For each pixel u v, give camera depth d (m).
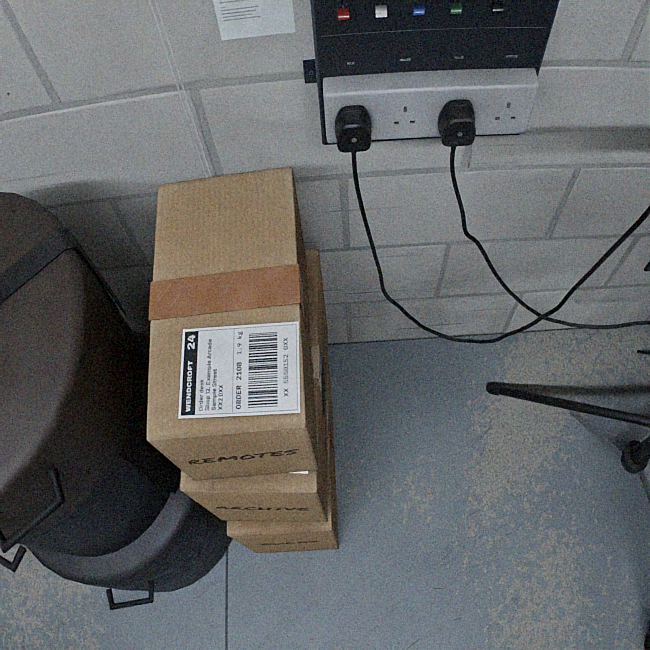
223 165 0.997
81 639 1.414
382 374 1.611
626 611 1.335
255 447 0.734
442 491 1.487
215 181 0.802
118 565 1.053
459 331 1.606
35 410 0.637
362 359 1.631
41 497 0.688
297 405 0.679
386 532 1.462
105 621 1.428
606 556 1.388
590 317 1.552
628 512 1.421
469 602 1.384
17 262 0.709
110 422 0.776
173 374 0.706
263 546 1.332
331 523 1.134
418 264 1.295
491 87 0.699
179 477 1.092
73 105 0.855
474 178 1.043
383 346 1.640
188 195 0.798
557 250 1.256
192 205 0.791
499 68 0.708
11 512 0.664
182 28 0.749
